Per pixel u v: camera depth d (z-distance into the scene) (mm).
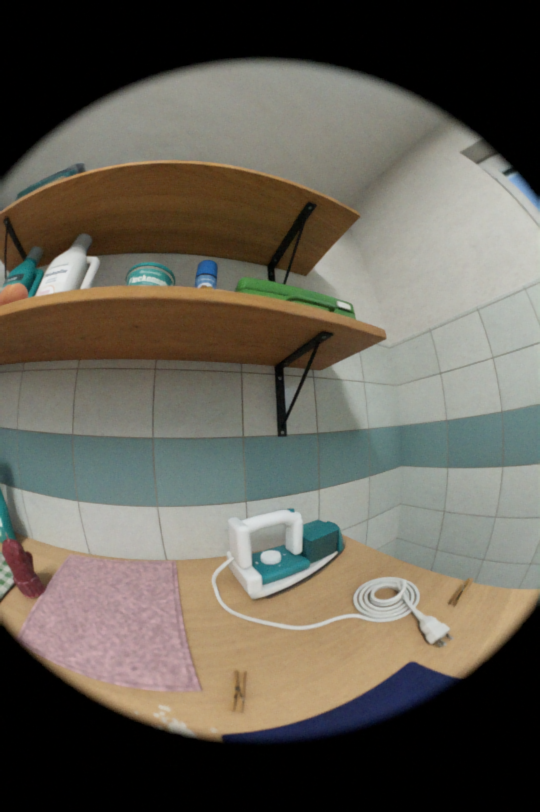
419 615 126
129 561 322
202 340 364
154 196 285
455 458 460
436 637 67
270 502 479
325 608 220
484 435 371
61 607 100
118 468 376
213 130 347
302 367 550
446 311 481
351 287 722
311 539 343
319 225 419
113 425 386
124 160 369
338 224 407
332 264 711
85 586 185
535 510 142
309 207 359
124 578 257
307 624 189
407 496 617
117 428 389
